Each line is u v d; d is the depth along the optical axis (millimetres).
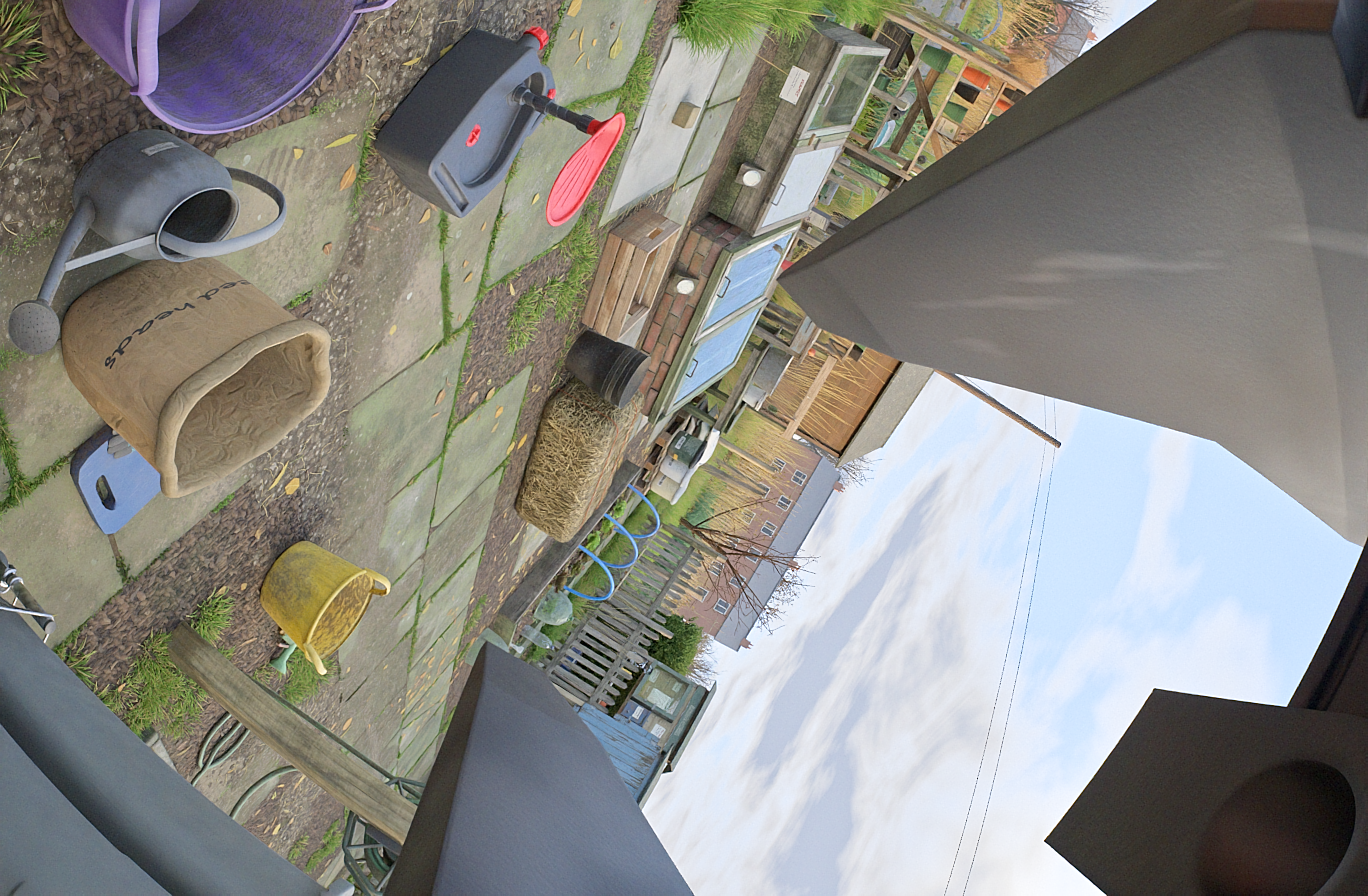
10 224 787
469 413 2985
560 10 1872
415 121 1523
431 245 2036
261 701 1711
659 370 5092
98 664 1452
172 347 981
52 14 659
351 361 1977
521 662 102
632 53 2429
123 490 1289
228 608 1931
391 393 2296
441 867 52
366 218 1686
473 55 1558
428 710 4990
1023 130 57
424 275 2094
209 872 734
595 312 3545
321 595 2070
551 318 3255
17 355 914
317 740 1704
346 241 1663
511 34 1753
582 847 70
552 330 3350
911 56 5911
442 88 1533
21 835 509
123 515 1318
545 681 102
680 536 9891
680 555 9787
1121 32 51
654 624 8799
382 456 2464
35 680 810
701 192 4259
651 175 3333
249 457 1145
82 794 717
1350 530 62
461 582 4147
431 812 64
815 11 3661
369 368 2089
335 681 3067
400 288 2011
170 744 1928
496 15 1644
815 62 3885
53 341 698
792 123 4127
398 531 2931
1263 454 65
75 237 805
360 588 2342
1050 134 52
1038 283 68
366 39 1311
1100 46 54
